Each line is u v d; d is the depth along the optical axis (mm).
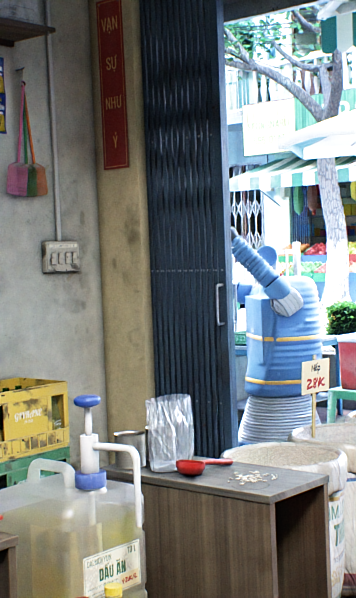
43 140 4209
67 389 4327
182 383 4287
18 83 4105
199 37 4114
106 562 2083
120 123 4325
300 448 2708
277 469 2364
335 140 7334
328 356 7618
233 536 2194
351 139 7404
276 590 2143
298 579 2347
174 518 2303
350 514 2706
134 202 4309
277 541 2378
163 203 4277
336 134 5946
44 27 3884
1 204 4043
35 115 4174
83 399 2086
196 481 2275
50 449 3864
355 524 2706
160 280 4316
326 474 2296
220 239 4080
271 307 5127
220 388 4137
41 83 4198
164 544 2330
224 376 4119
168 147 4225
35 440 3800
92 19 4391
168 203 4253
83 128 4382
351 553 2712
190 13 4100
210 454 4198
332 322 7658
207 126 4090
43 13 4204
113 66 4327
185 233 4199
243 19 4148
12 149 4084
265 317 5128
